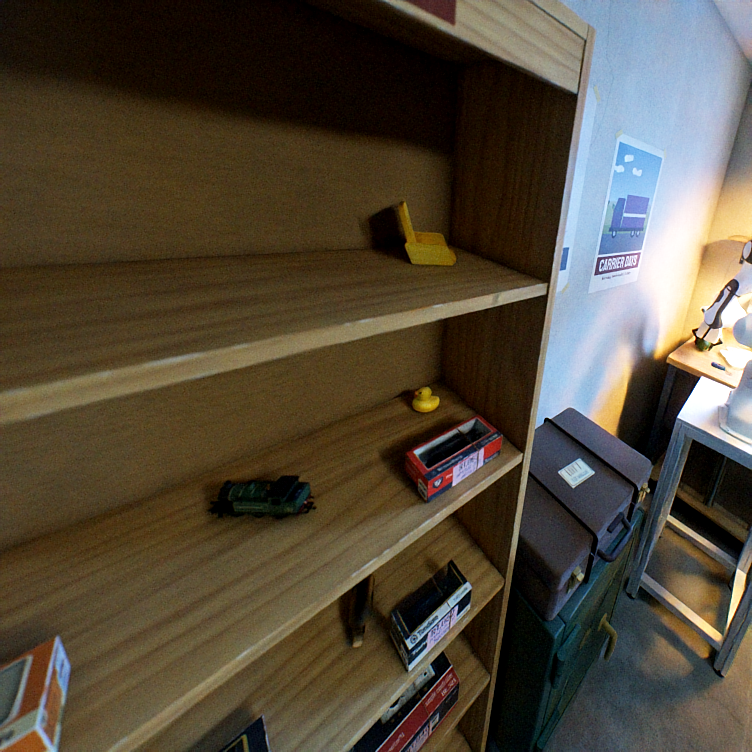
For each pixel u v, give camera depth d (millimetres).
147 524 433
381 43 522
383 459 574
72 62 332
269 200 475
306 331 294
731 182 2037
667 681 1192
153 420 451
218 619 356
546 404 1234
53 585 365
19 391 191
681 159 1507
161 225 406
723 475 1650
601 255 1220
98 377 212
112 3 340
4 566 375
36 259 349
